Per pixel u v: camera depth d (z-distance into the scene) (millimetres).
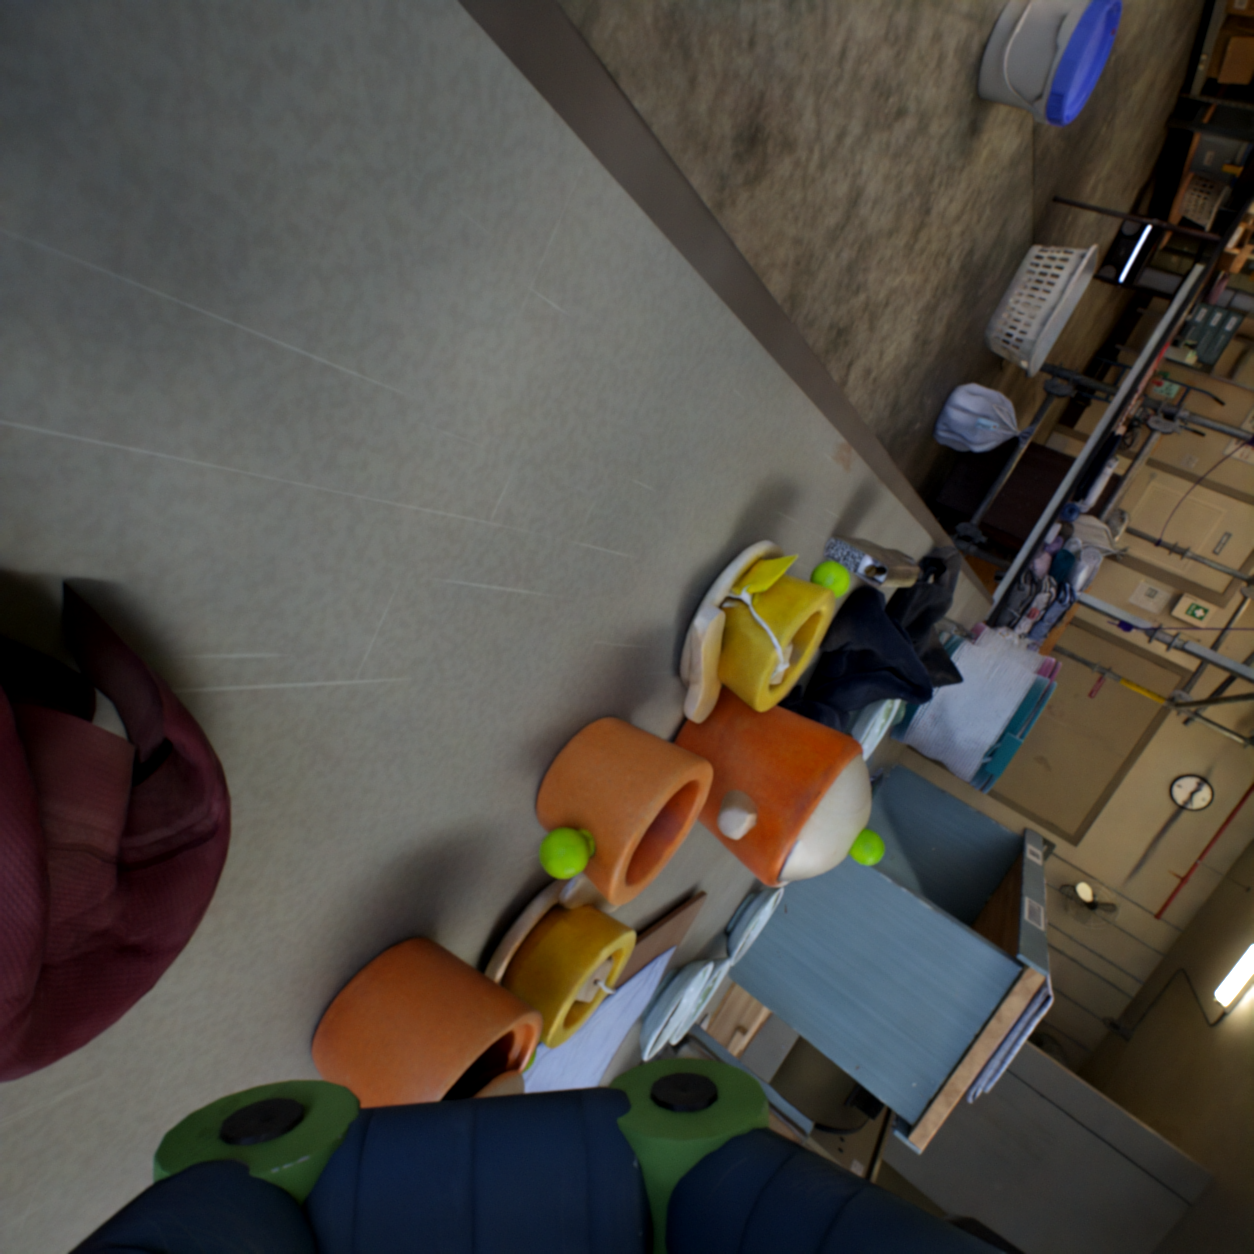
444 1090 198
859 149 1989
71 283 89
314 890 188
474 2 111
